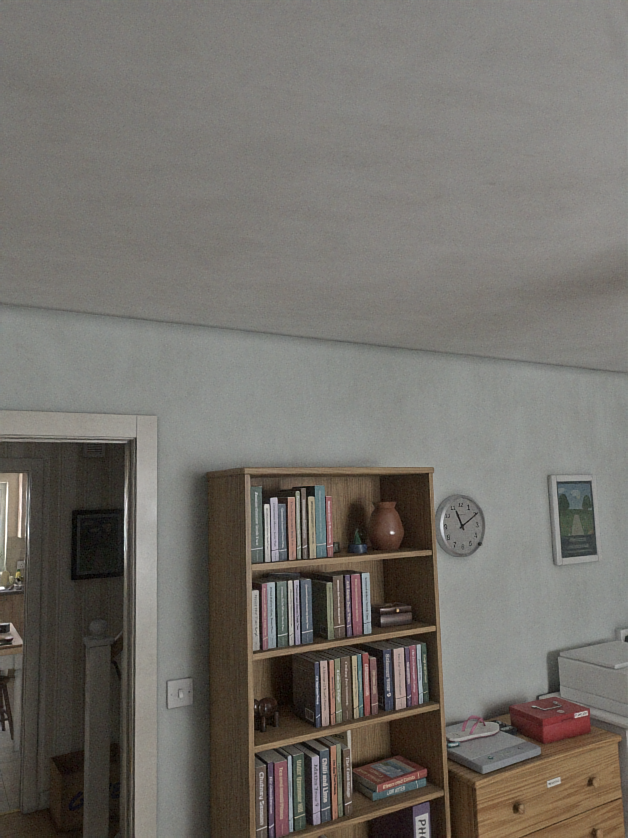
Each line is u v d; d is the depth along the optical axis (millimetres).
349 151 1170
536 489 3070
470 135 1128
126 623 2118
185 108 1028
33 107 1015
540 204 1408
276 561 2036
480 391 2967
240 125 1079
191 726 2143
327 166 1221
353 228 1509
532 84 991
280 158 1188
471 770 2234
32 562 4050
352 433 2595
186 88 978
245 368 2396
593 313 2297
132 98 999
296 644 2035
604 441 3358
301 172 1241
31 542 4061
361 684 2141
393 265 1760
